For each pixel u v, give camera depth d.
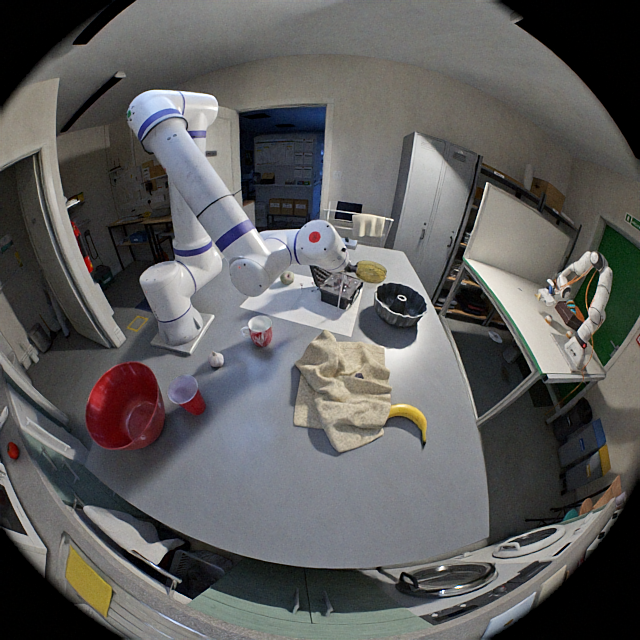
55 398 1.003
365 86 1.157
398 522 0.337
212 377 0.665
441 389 0.648
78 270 1.052
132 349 1.640
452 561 0.425
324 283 0.991
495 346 1.849
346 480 0.442
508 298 1.043
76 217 1.589
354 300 0.986
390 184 1.810
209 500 0.371
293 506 0.387
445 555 0.515
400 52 0.688
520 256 1.285
